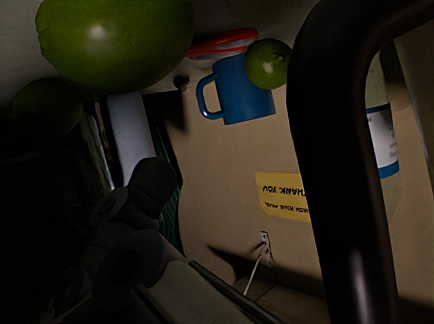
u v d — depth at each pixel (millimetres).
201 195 812
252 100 402
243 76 397
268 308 583
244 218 699
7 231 1730
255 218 669
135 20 101
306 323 511
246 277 725
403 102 375
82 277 74
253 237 692
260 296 628
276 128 558
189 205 875
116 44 103
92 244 86
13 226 1681
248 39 300
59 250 2030
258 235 677
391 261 80
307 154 78
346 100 70
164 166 111
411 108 369
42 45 108
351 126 71
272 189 605
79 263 80
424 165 374
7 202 1866
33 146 1985
